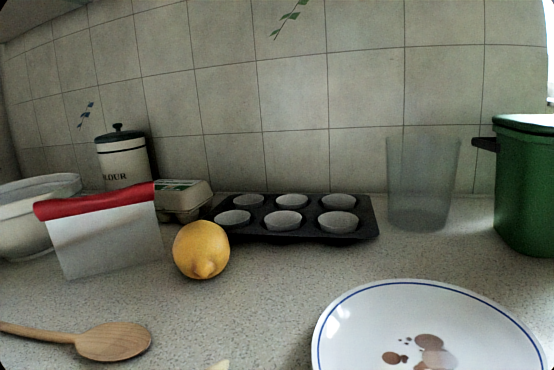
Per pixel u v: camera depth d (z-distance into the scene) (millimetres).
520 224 347
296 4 543
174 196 526
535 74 469
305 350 251
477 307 258
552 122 301
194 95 656
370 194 621
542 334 223
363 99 568
